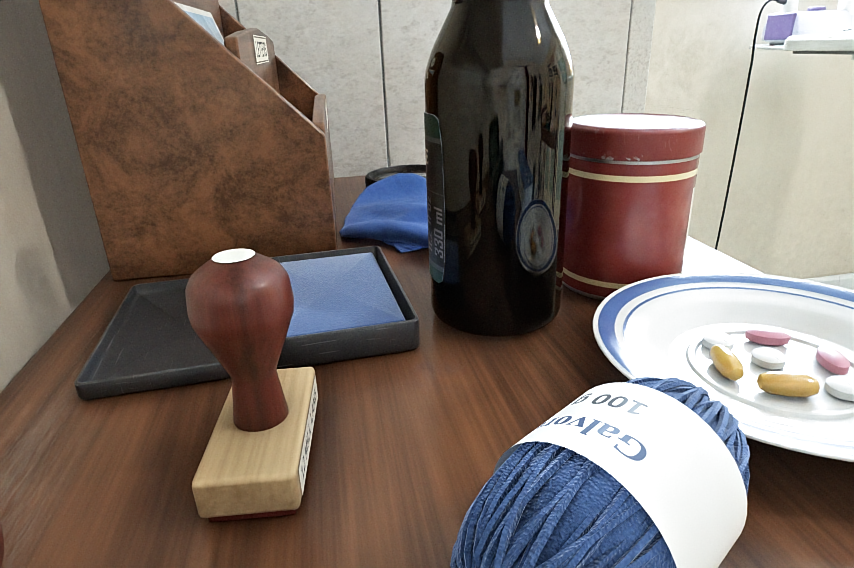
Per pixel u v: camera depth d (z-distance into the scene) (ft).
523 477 0.397
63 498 0.599
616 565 0.351
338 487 0.600
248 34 1.217
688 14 5.113
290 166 1.137
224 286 0.525
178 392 0.778
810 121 5.755
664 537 0.363
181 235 1.154
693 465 0.407
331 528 0.549
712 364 0.758
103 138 1.064
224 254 0.561
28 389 0.798
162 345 0.885
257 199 1.151
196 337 0.906
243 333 0.535
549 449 0.414
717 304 0.883
